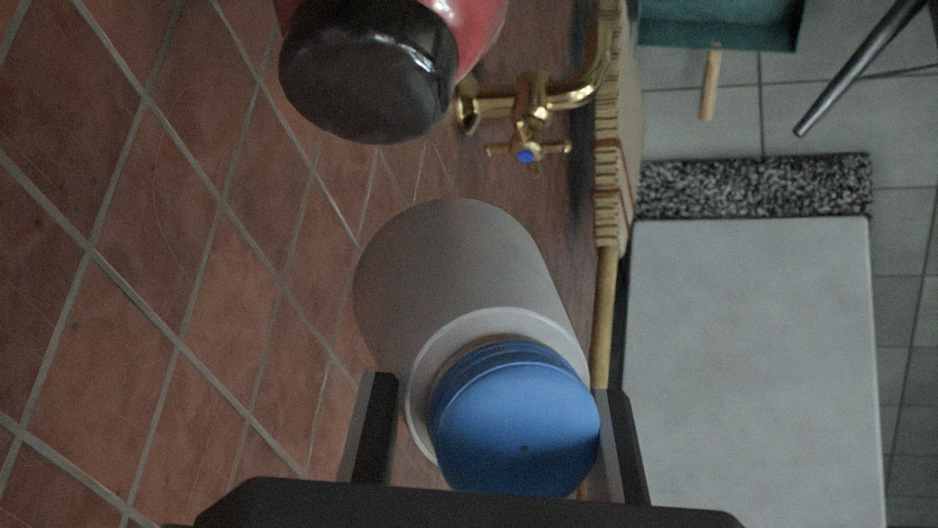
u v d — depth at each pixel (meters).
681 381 1.780
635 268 1.915
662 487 1.693
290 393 0.586
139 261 0.451
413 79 0.407
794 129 1.540
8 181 0.376
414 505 0.203
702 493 1.672
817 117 1.537
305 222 0.608
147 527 0.454
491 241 0.306
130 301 0.445
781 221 1.894
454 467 0.245
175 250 0.478
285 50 0.409
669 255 1.913
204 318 0.501
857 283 1.796
